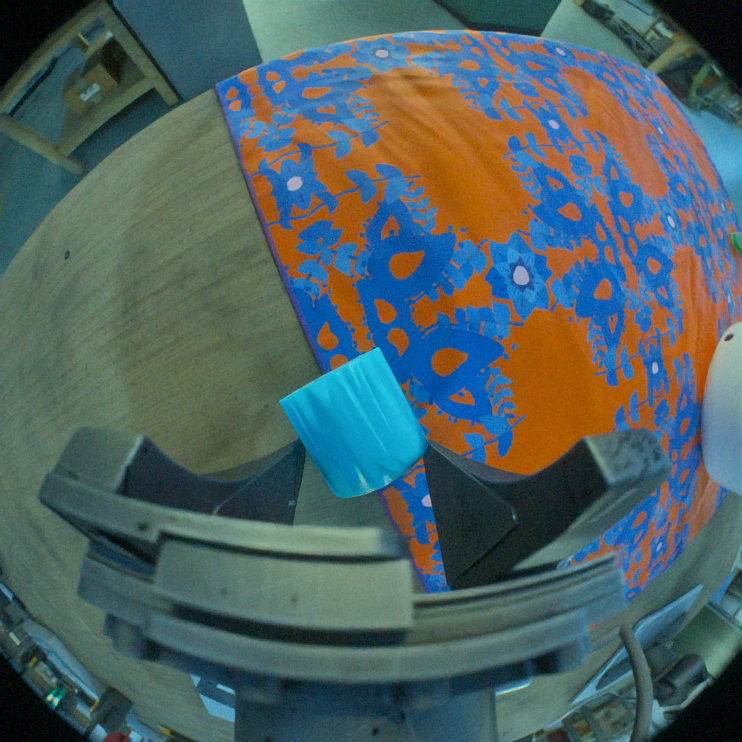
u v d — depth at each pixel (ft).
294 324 0.553
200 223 0.534
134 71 2.124
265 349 0.554
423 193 0.541
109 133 3.000
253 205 0.535
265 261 0.544
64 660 0.512
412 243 0.546
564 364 0.568
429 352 0.559
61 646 0.575
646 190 0.550
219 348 0.551
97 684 0.597
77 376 0.542
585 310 0.564
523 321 0.561
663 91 0.514
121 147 0.505
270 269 0.545
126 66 2.091
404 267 0.548
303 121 0.522
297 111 0.519
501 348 0.562
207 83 2.848
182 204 0.529
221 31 1.970
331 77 0.514
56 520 0.562
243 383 0.556
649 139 0.538
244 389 0.557
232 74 2.909
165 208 0.527
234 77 0.497
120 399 0.550
